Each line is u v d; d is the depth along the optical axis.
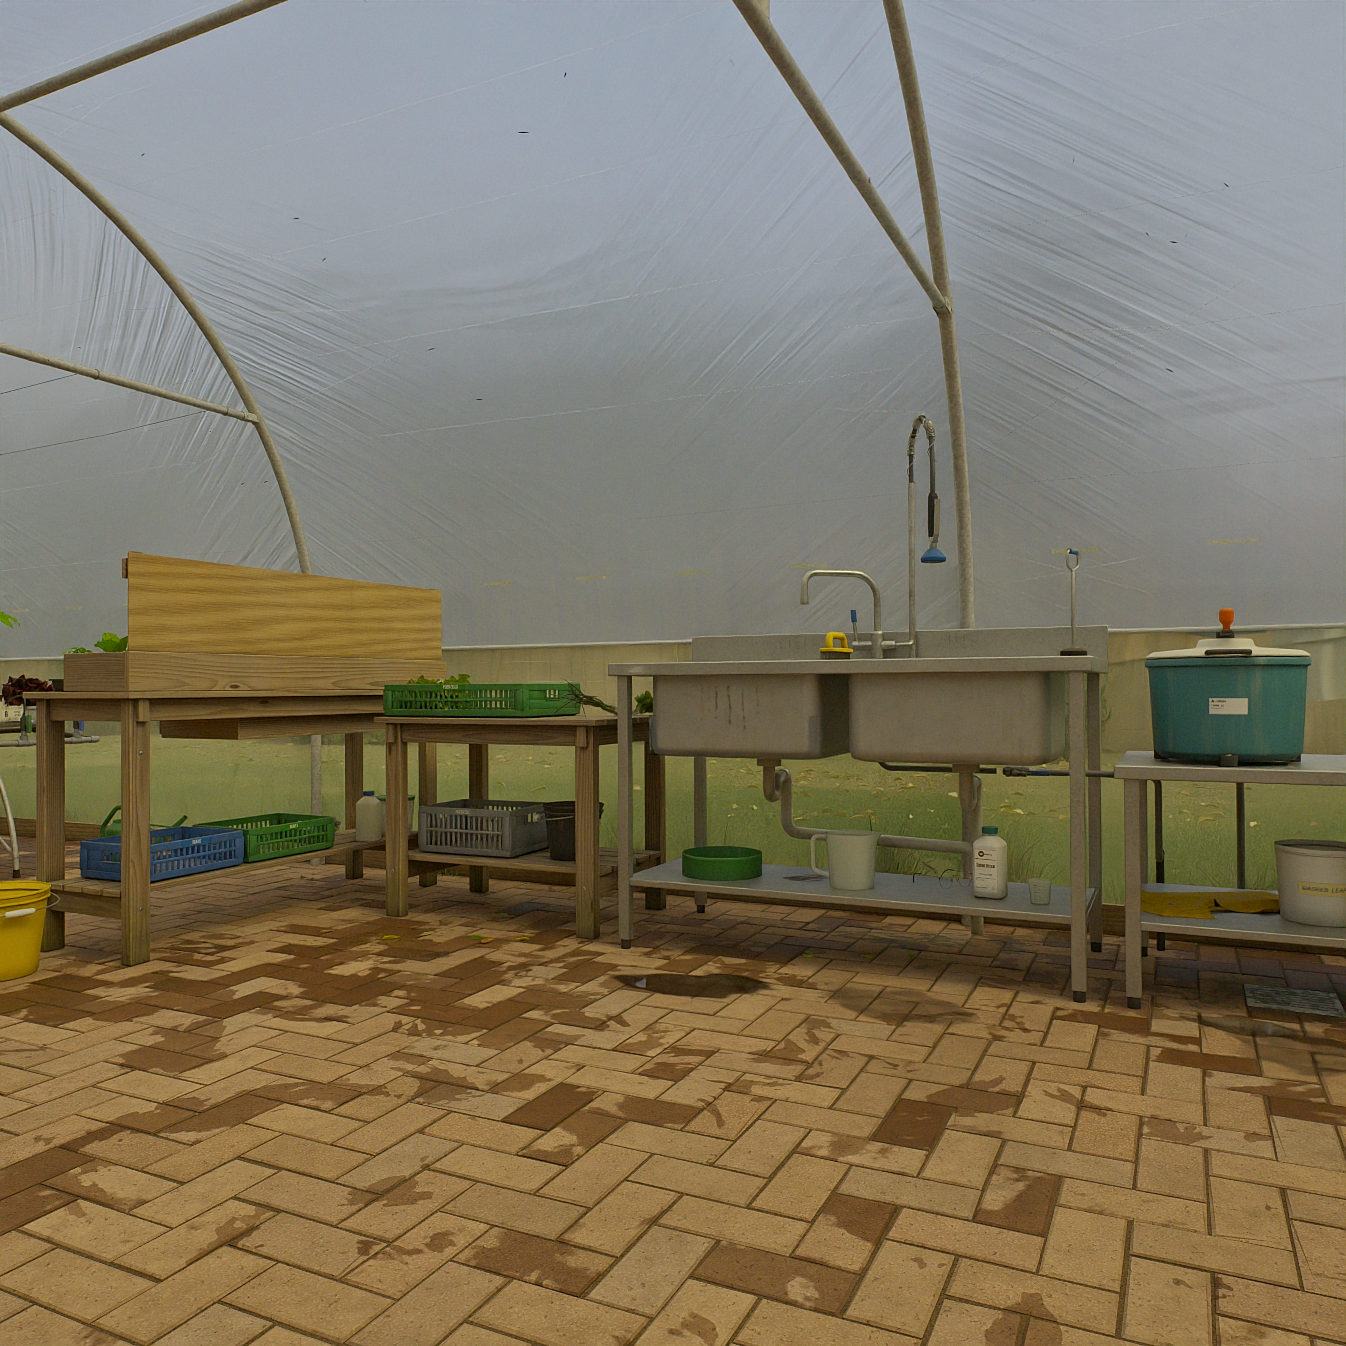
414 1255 1.550
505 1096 2.147
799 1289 1.457
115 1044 2.475
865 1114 2.056
